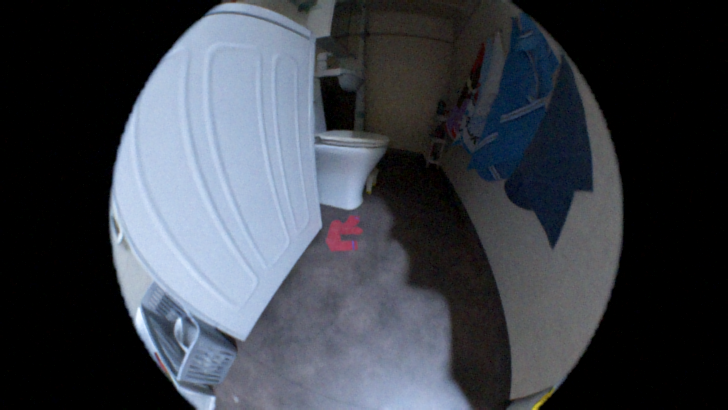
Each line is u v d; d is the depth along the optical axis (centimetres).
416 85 173.4
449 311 46.2
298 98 35.4
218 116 16.6
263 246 37.5
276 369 26.4
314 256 63.9
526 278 32.4
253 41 13.4
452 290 53.6
